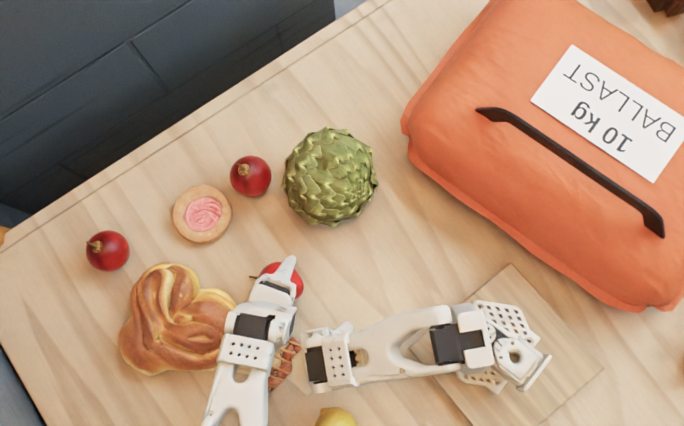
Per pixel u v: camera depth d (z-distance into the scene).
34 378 0.908
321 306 0.909
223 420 0.888
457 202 0.925
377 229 0.923
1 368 0.894
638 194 0.792
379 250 0.918
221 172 0.946
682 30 0.954
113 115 1.223
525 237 0.860
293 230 0.928
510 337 0.819
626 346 0.884
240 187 0.890
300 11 1.300
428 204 0.926
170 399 0.896
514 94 0.818
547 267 0.905
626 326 0.888
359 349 0.710
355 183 0.842
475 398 0.864
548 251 0.852
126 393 0.899
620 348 0.883
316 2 1.307
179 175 0.948
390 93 0.956
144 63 1.135
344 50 0.970
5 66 0.934
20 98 1.017
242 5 1.158
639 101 0.808
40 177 1.263
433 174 0.876
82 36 0.976
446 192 0.928
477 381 0.852
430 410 0.880
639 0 0.965
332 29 0.980
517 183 0.814
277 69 0.973
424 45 0.966
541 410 0.858
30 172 1.225
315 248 0.922
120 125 1.271
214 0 1.095
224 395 0.696
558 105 0.811
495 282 0.888
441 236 0.918
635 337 0.885
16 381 0.909
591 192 0.797
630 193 0.747
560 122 0.810
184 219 0.920
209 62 1.263
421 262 0.913
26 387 0.906
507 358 0.802
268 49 1.359
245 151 0.950
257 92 0.964
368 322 0.902
